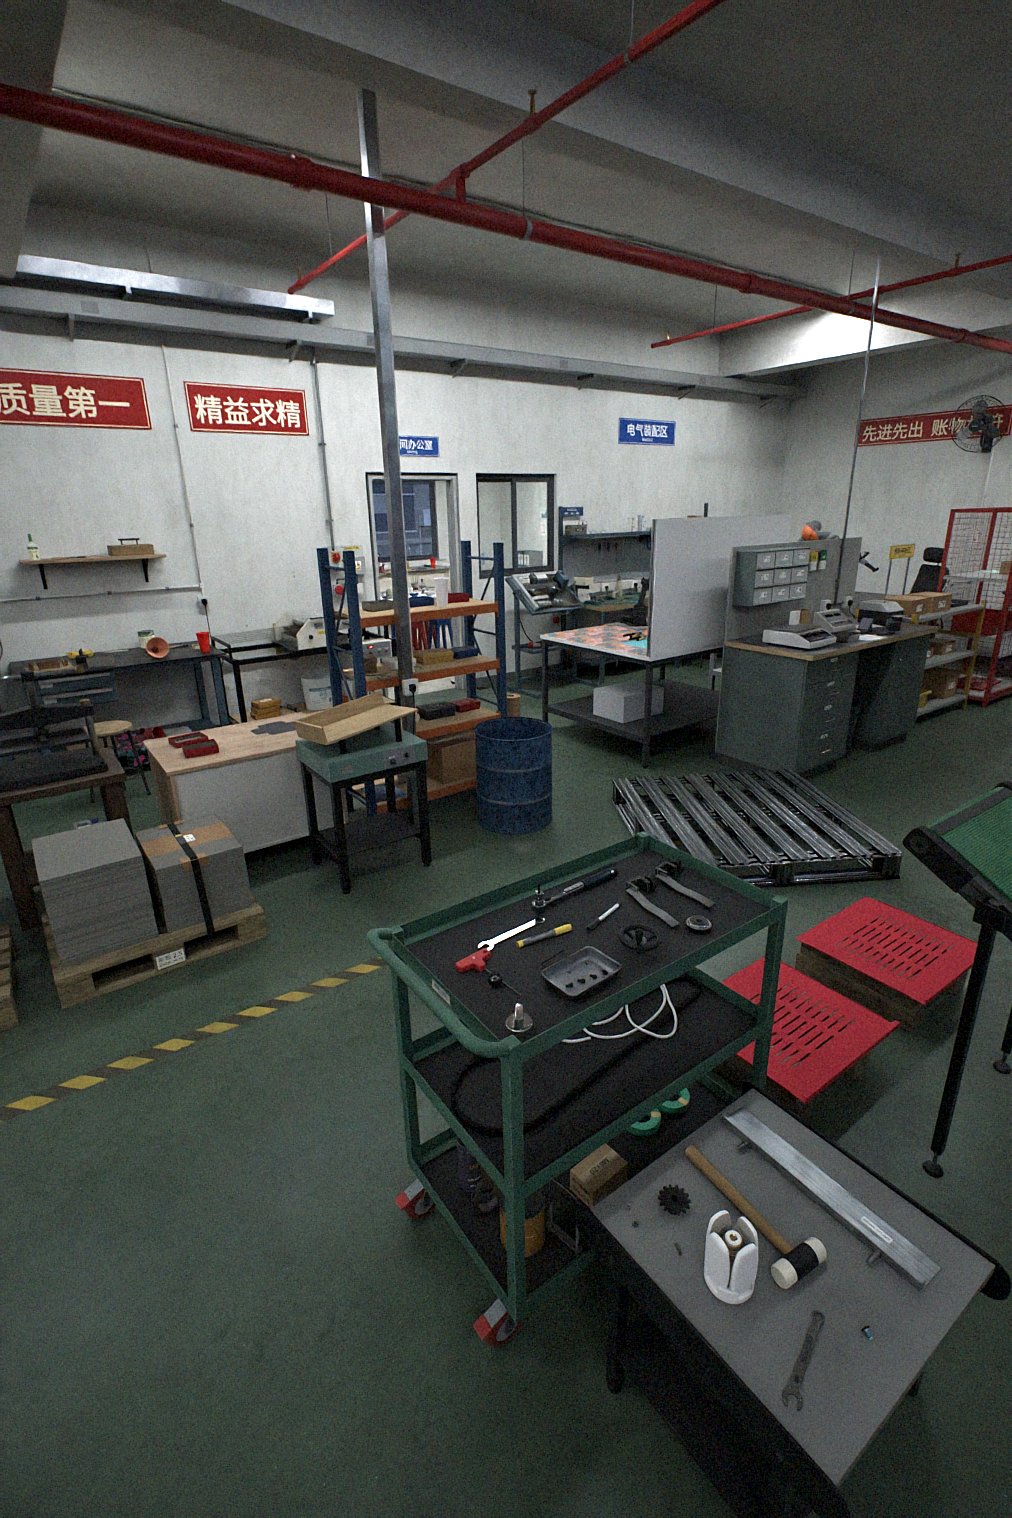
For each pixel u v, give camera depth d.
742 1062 2.282
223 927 3.063
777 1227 1.414
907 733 5.772
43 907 3.469
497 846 3.999
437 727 4.297
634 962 1.620
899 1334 1.230
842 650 4.575
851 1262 1.347
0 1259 1.836
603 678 7.527
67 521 5.040
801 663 4.481
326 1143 2.153
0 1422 1.507
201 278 5.138
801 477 9.320
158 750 3.757
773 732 4.754
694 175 3.588
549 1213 1.721
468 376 6.533
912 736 5.698
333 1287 1.756
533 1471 1.415
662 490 8.309
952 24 2.971
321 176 2.910
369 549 6.401
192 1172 2.067
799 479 9.348
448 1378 1.568
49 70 2.312
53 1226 1.919
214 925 3.056
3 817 3.108
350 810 4.494
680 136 3.441
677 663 8.159
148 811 4.552
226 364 5.369
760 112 3.620
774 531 5.295
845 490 8.890
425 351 6.005
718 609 5.133
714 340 8.187
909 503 8.318
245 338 5.339
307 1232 1.890
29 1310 1.718
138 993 2.838
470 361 6.358
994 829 1.966
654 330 7.646
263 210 4.697
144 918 2.927
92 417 4.967
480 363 6.457
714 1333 1.236
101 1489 1.401
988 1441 1.447
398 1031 1.773
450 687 7.498
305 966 2.985
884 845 3.599
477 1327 1.583
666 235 5.275
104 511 5.154
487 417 6.752
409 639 3.915
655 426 7.989
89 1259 1.832
